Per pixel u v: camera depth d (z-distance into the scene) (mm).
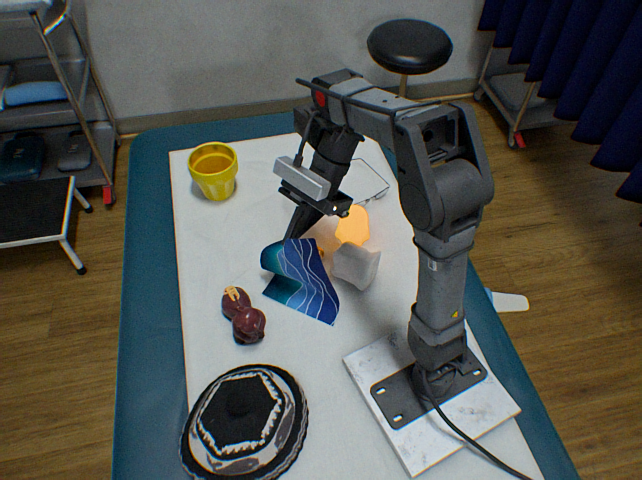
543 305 1732
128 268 945
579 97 1635
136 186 1084
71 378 1533
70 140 2029
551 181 2140
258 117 1250
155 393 784
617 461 1399
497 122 2402
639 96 1350
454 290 607
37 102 1725
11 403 1479
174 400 777
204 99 2233
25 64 1868
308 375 803
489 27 2095
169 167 1122
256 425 663
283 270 826
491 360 829
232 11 1952
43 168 1979
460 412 752
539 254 1878
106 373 1546
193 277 925
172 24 1940
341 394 784
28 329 1640
